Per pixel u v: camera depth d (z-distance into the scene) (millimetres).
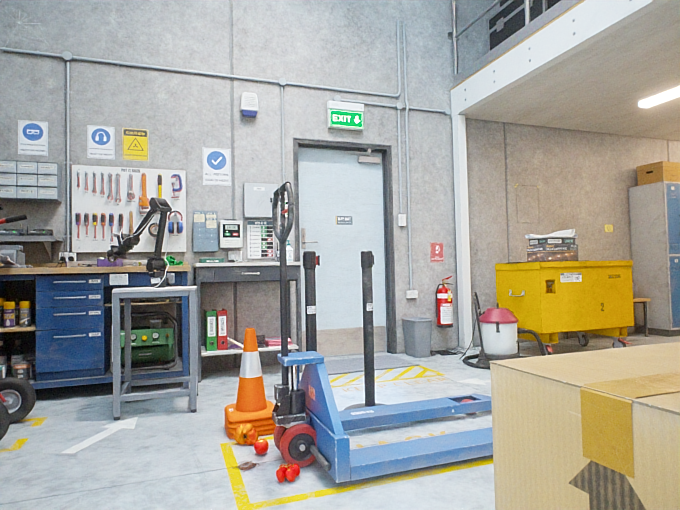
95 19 3807
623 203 5725
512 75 4030
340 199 4573
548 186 5337
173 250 3903
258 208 4121
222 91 4130
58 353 3115
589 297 4231
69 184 3694
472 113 4841
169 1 4009
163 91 3962
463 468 1914
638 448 356
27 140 3607
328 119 4414
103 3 3832
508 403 494
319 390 1959
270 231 4194
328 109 4412
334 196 4553
